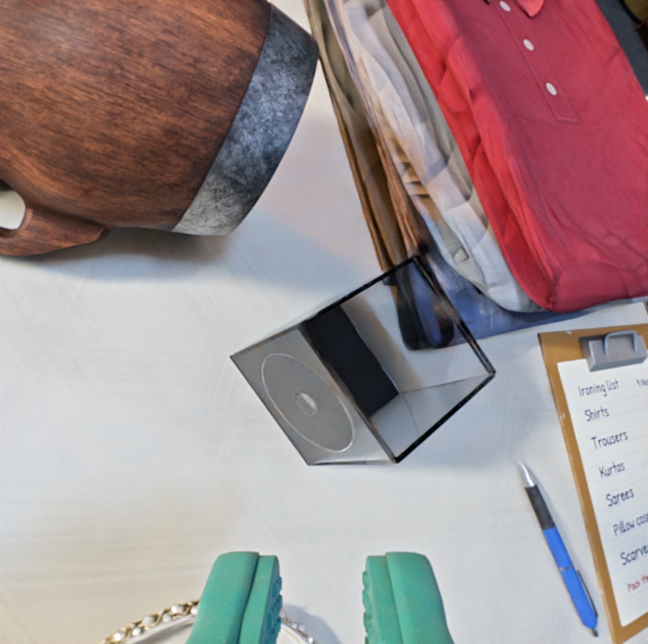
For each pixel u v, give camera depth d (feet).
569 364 1.363
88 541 0.761
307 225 1.109
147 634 0.723
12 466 0.742
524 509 1.176
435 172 1.053
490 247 1.008
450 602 1.020
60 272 0.850
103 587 0.753
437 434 1.118
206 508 0.856
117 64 0.558
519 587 1.110
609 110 1.356
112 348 0.857
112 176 0.634
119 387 0.846
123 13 0.548
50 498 0.754
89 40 0.543
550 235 0.962
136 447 0.832
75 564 0.744
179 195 0.684
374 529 0.988
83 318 0.848
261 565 0.309
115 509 0.792
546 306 0.967
